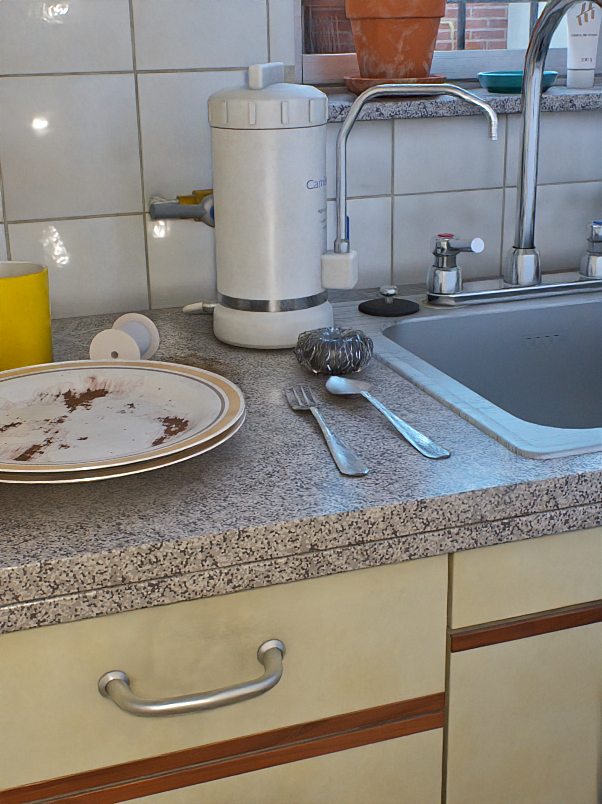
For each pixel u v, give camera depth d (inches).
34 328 39.78
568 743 34.96
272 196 40.99
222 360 41.90
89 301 48.68
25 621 26.64
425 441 33.14
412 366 40.39
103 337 39.26
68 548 26.96
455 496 29.64
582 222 55.67
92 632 28.29
